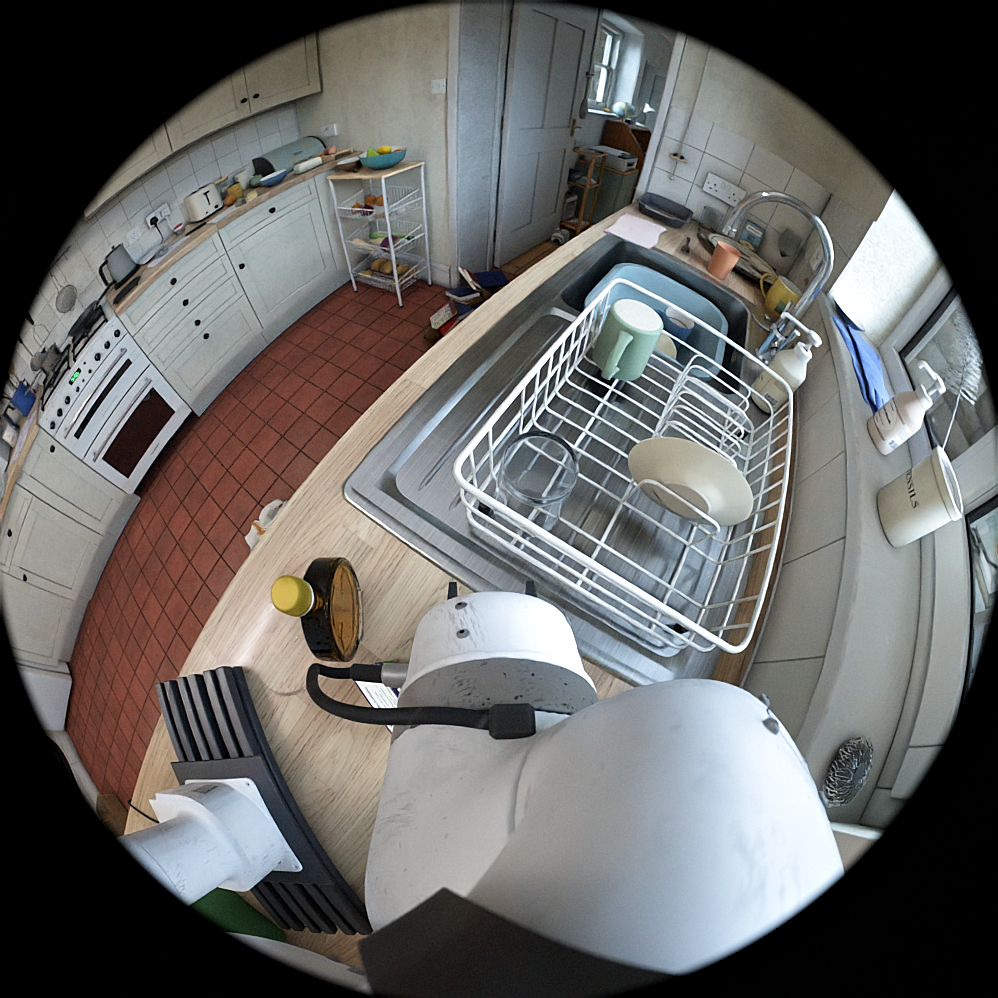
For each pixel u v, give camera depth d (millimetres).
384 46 490
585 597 388
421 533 400
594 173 1999
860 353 380
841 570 268
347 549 390
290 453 1446
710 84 341
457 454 447
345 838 254
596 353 475
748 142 473
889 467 290
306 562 380
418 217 1535
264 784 236
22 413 432
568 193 2074
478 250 1785
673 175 764
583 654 357
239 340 1459
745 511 301
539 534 281
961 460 170
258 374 1626
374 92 787
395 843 57
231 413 1523
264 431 1486
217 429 1484
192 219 915
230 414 1521
